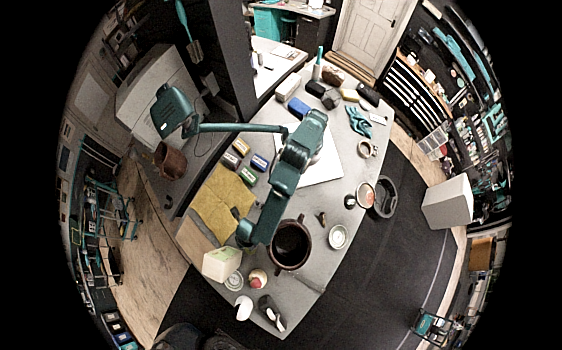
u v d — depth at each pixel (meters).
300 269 0.539
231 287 0.493
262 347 1.009
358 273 1.283
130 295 0.893
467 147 0.866
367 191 0.486
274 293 0.506
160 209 1.399
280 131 0.498
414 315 0.989
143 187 1.463
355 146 0.696
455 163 1.376
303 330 1.098
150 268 1.155
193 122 0.314
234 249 0.543
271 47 0.902
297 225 0.445
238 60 0.421
